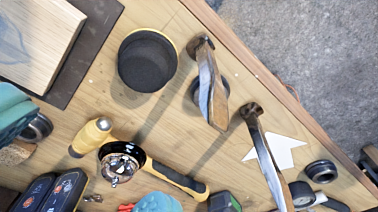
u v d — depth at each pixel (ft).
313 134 1.174
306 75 4.297
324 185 1.534
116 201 1.640
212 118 0.347
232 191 1.569
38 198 1.196
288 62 4.098
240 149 1.248
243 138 1.185
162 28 0.780
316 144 1.230
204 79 0.512
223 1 3.371
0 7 0.657
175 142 1.198
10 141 0.187
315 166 1.310
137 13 0.744
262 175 1.434
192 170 1.382
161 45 0.751
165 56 0.724
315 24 3.631
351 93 4.616
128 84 0.734
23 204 1.187
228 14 3.501
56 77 0.894
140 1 0.719
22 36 0.717
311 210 1.681
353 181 1.504
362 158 6.180
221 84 0.504
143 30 0.748
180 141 1.193
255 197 1.635
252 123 0.918
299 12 3.499
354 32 3.734
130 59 0.673
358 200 1.695
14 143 1.092
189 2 0.724
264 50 3.928
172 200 0.228
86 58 0.839
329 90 4.553
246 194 1.602
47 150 1.226
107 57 0.852
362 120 5.162
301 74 4.280
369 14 3.538
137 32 0.736
